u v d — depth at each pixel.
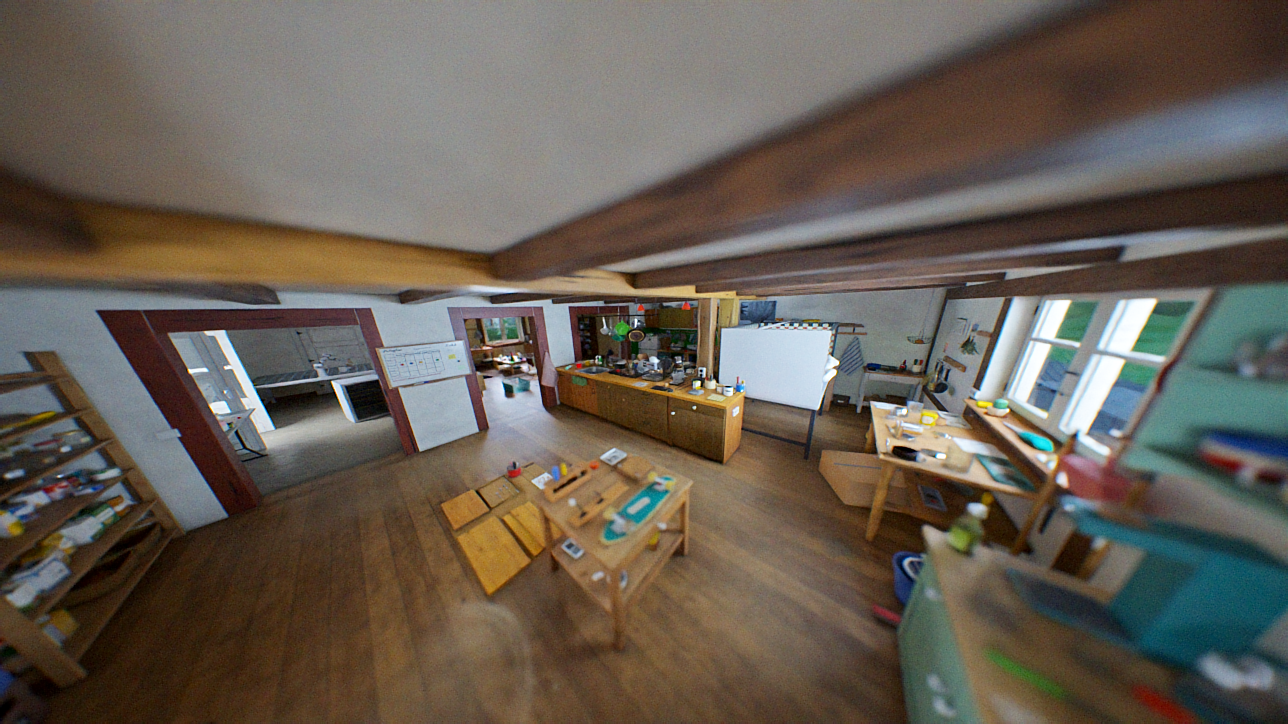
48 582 1.195
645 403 2.973
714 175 0.431
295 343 5.100
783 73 0.277
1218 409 0.601
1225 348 0.580
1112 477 0.862
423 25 0.220
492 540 1.765
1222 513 0.693
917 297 3.291
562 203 0.587
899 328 3.466
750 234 0.515
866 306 3.626
